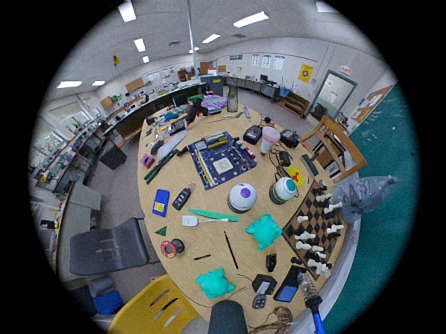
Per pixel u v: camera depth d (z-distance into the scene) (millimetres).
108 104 1891
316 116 2802
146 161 366
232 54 2473
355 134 445
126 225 407
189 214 262
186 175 328
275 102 2973
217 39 1449
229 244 215
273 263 164
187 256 193
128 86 2153
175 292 228
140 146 431
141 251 333
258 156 373
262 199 286
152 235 211
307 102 1752
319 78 984
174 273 154
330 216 196
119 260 229
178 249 179
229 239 227
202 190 302
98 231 208
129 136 1419
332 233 175
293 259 163
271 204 277
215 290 114
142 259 302
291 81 1836
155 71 2657
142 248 352
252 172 335
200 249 209
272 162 355
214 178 319
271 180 319
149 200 273
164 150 383
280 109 2514
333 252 134
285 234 220
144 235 720
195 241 210
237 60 2651
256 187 307
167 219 247
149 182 310
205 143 405
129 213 824
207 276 149
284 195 226
